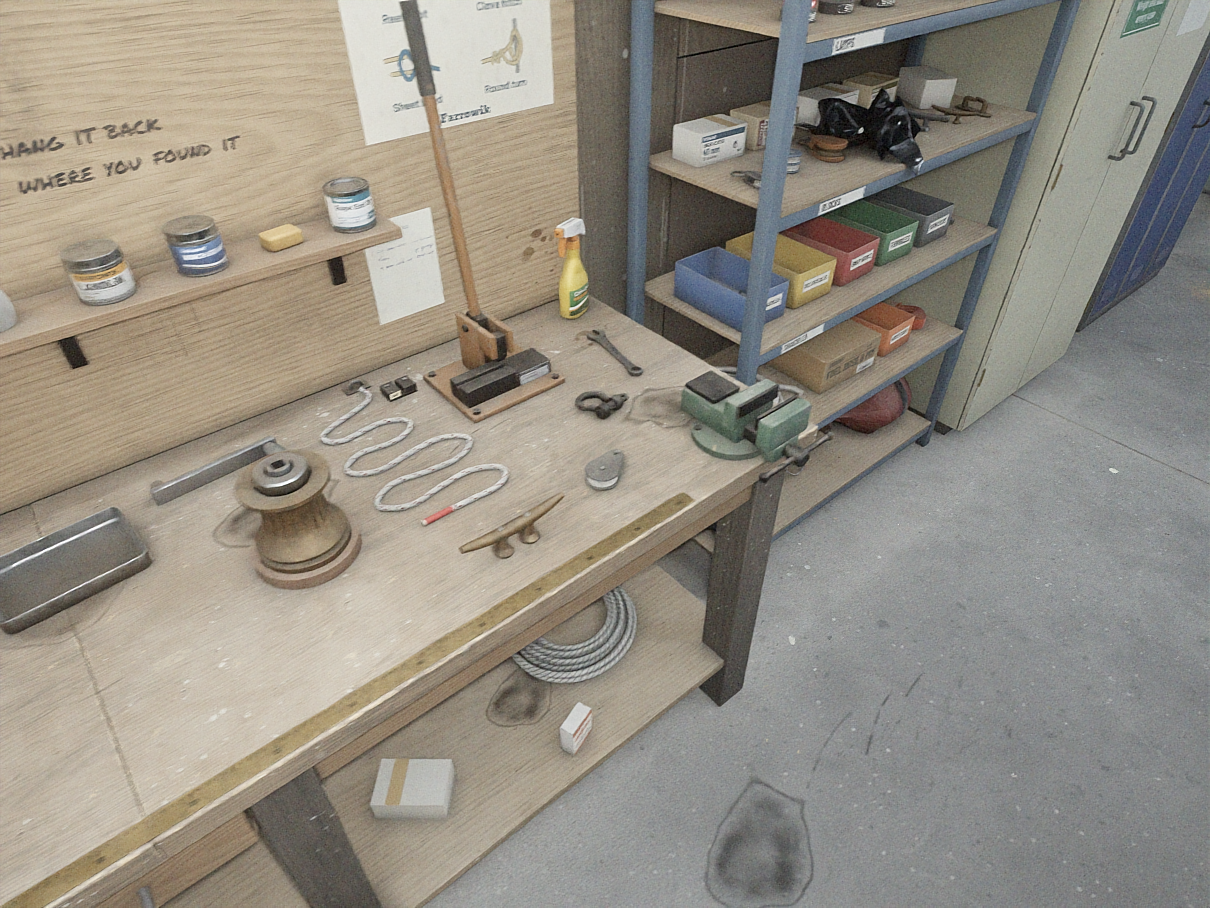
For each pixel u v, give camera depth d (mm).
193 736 955
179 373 1343
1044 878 1665
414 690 1029
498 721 1746
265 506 1059
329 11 1216
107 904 909
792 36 1321
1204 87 2890
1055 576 2338
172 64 1116
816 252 1954
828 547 2434
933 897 1636
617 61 1646
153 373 1314
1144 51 2170
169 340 1304
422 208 1492
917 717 1967
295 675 1024
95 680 1019
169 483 1277
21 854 845
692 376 1582
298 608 1112
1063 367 3244
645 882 1660
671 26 1694
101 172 1125
